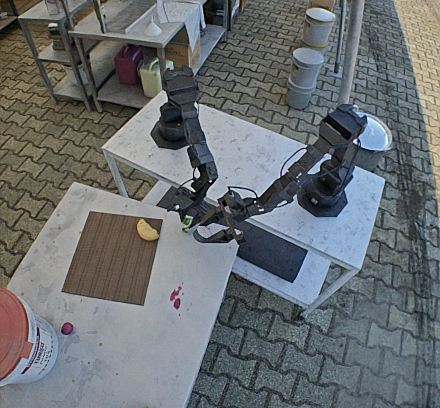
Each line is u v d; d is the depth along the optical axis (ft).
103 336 2.819
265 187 3.932
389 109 9.051
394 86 9.819
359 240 3.534
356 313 5.539
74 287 3.068
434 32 13.001
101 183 7.093
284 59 10.347
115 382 2.586
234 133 4.464
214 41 9.762
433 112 9.148
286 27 11.808
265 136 4.451
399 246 6.362
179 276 3.202
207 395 4.722
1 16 10.951
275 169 4.105
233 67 9.908
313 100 9.068
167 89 3.044
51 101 8.798
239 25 11.717
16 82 9.415
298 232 3.579
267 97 9.049
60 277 3.133
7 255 5.967
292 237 3.546
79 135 7.974
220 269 3.260
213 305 3.040
